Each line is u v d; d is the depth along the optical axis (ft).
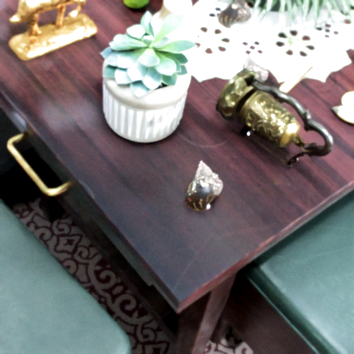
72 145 3.079
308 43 3.718
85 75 3.357
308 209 3.030
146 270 2.791
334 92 3.512
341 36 3.791
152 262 2.764
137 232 2.842
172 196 2.978
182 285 2.718
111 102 3.004
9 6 3.593
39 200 5.201
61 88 3.283
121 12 3.679
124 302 4.775
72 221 5.125
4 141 4.710
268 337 3.831
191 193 2.911
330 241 3.637
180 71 2.932
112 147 3.102
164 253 2.797
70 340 3.125
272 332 3.765
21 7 3.192
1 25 3.497
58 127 3.133
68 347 3.104
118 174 3.013
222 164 3.124
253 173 3.115
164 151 3.127
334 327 3.348
